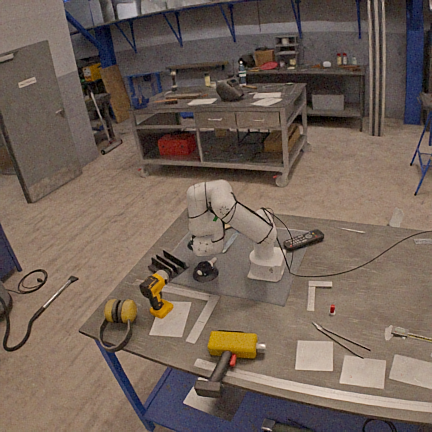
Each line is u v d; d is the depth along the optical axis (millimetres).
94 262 3261
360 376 1011
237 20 5860
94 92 7382
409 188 3655
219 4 5290
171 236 1832
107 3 6315
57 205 4413
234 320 1303
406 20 4707
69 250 3484
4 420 1850
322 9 5199
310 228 1733
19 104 4080
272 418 1604
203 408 1702
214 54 6376
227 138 4887
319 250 1581
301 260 1537
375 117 4932
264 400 1701
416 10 4167
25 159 4334
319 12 5246
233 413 1657
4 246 3074
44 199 4636
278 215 1869
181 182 4466
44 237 3768
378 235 1606
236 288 1444
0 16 3601
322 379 1032
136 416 1888
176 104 4156
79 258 3344
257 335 1227
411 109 5228
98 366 2231
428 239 1514
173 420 1656
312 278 1435
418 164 4112
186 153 4531
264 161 4057
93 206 4240
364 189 3760
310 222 1776
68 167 4946
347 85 5710
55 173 4779
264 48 5738
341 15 5129
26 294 2950
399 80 5282
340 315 1244
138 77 6885
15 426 1817
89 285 2980
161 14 6320
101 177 4975
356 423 1494
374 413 894
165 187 4407
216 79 6632
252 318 1299
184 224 1913
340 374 1035
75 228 3846
